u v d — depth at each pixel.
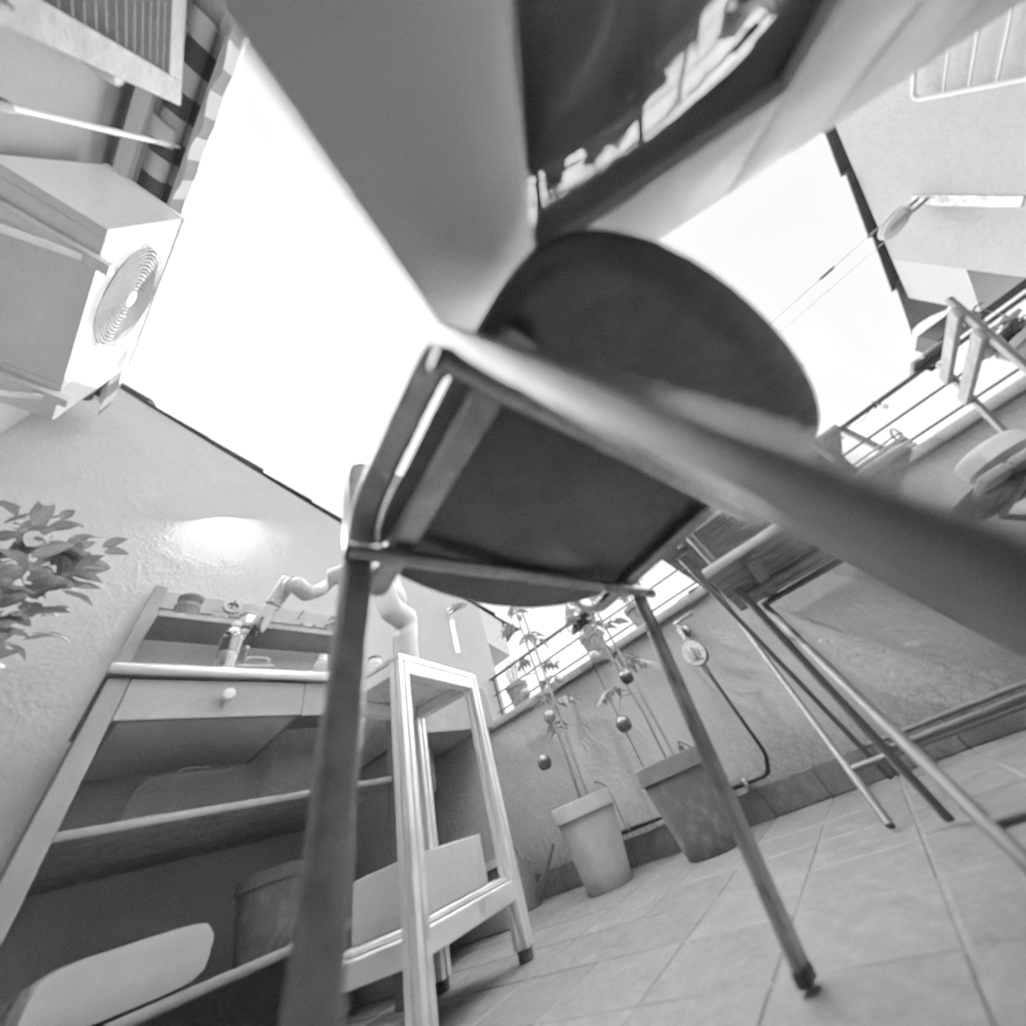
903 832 0.630
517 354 0.143
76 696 1.154
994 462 0.846
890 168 1.545
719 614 1.519
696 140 0.242
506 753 1.979
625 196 0.251
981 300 1.683
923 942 0.355
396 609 1.297
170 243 1.302
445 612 2.697
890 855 0.566
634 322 0.253
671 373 0.296
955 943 0.336
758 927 0.523
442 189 0.171
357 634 0.295
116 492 1.661
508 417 0.313
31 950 0.840
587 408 0.100
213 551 1.788
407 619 1.346
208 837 0.998
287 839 1.266
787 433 0.383
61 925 0.885
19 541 1.025
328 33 0.106
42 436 1.606
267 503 2.231
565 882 1.529
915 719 1.060
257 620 1.416
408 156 0.149
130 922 0.951
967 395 1.037
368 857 1.315
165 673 0.974
